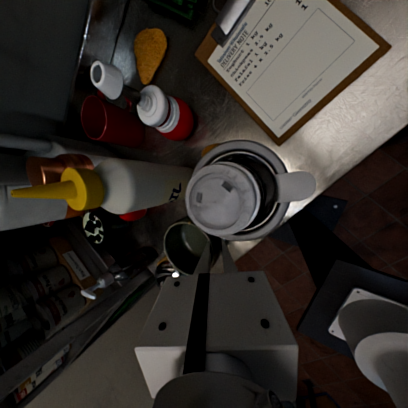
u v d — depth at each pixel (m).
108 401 0.808
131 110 0.371
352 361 1.084
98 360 0.887
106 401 0.804
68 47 0.317
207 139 0.308
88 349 0.893
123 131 0.319
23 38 0.272
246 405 0.070
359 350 0.251
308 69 0.222
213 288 0.147
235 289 0.142
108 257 0.431
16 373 0.227
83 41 0.314
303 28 0.215
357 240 0.936
